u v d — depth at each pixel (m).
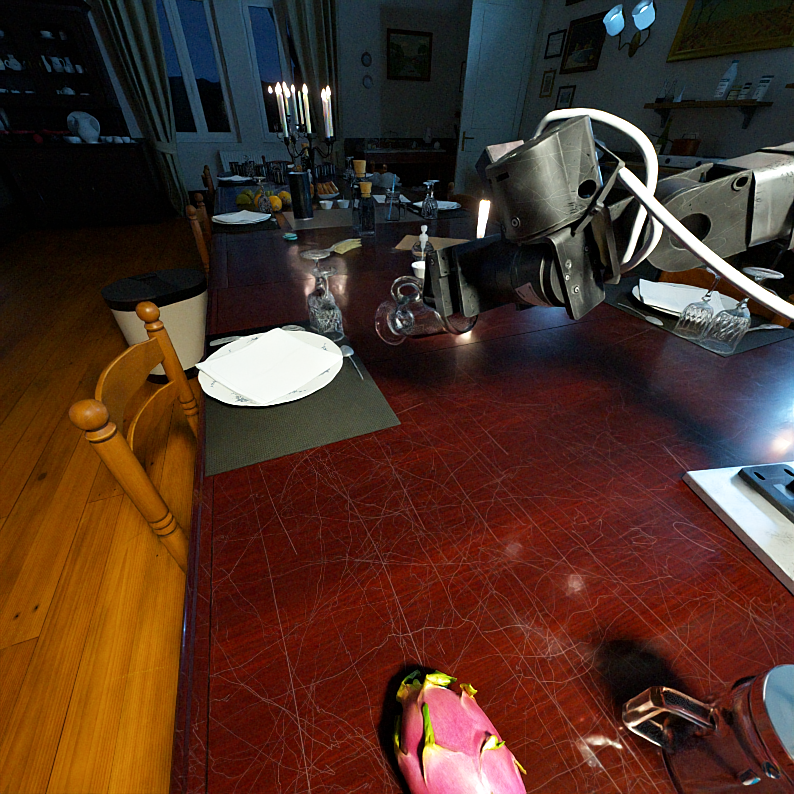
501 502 0.472
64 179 4.404
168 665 0.952
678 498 0.481
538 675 0.324
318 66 4.998
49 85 4.027
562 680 0.322
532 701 0.310
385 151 5.485
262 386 0.640
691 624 0.359
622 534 0.437
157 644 0.990
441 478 0.503
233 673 0.323
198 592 0.378
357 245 1.439
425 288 0.446
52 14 3.764
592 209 0.256
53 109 4.360
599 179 0.251
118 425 0.589
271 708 0.304
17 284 3.112
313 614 0.363
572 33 3.665
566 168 0.251
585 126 0.236
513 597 0.378
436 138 6.101
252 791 0.266
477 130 4.431
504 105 4.371
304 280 1.124
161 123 4.777
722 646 0.344
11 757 0.812
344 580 0.390
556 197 0.257
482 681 0.321
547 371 0.725
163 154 4.952
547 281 0.291
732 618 0.364
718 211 0.245
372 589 0.383
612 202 3.453
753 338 0.843
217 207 2.049
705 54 2.711
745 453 0.549
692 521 0.453
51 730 0.849
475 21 3.793
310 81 5.044
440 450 0.546
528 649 0.340
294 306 0.965
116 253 3.861
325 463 0.523
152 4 4.062
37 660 0.958
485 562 0.408
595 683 0.320
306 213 1.787
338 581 0.389
